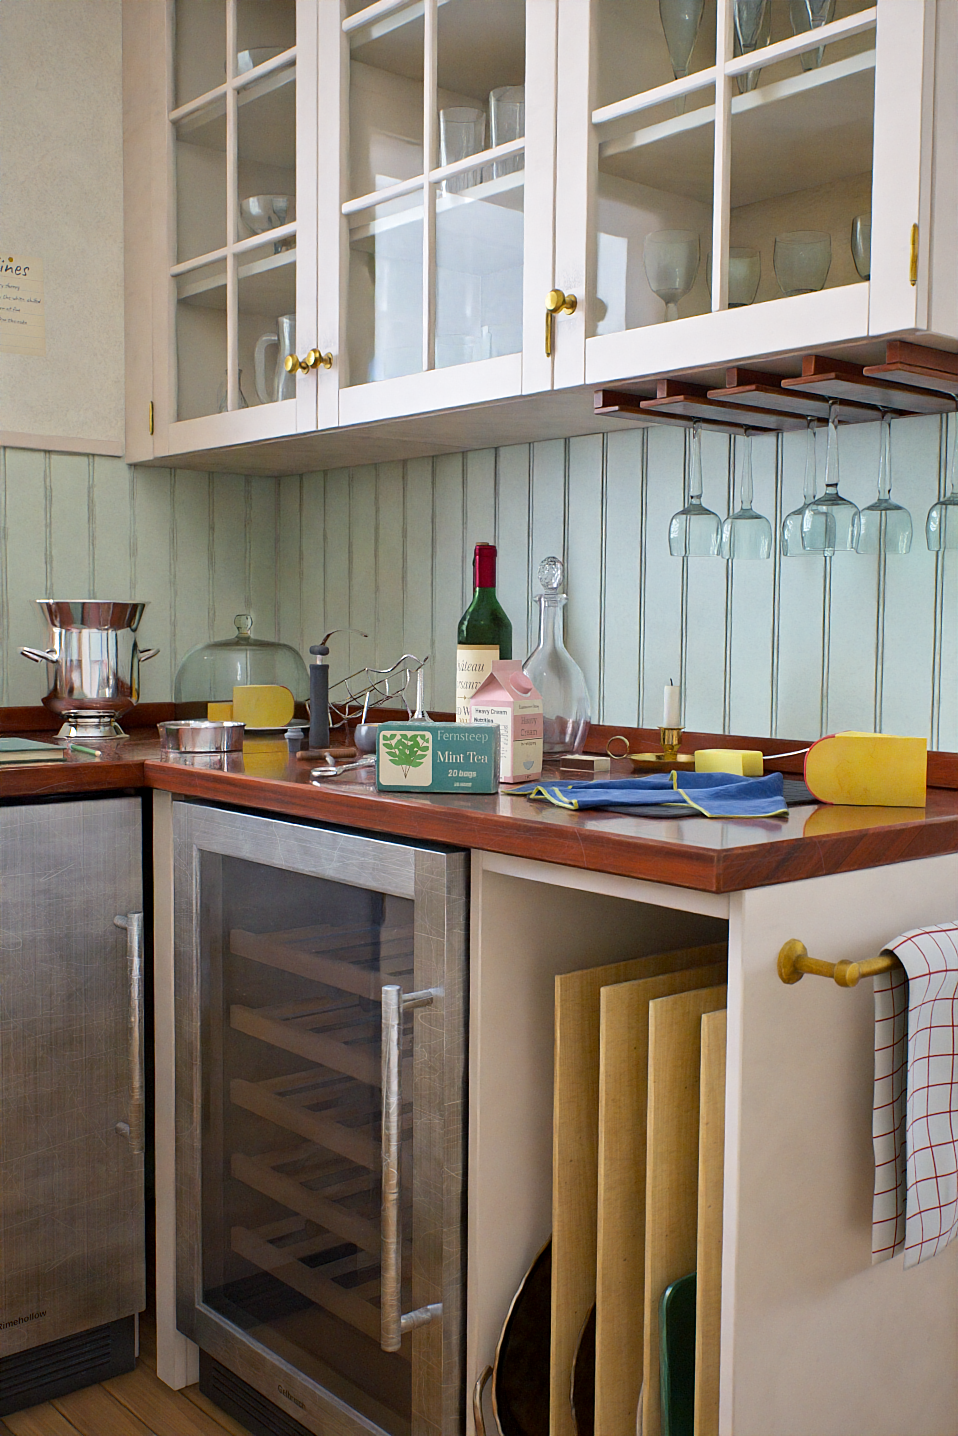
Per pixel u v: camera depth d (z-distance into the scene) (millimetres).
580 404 1917
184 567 2772
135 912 2021
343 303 2152
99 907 2041
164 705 2741
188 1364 2113
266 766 1975
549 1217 1668
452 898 1577
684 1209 1499
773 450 1963
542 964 1638
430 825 1568
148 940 2766
